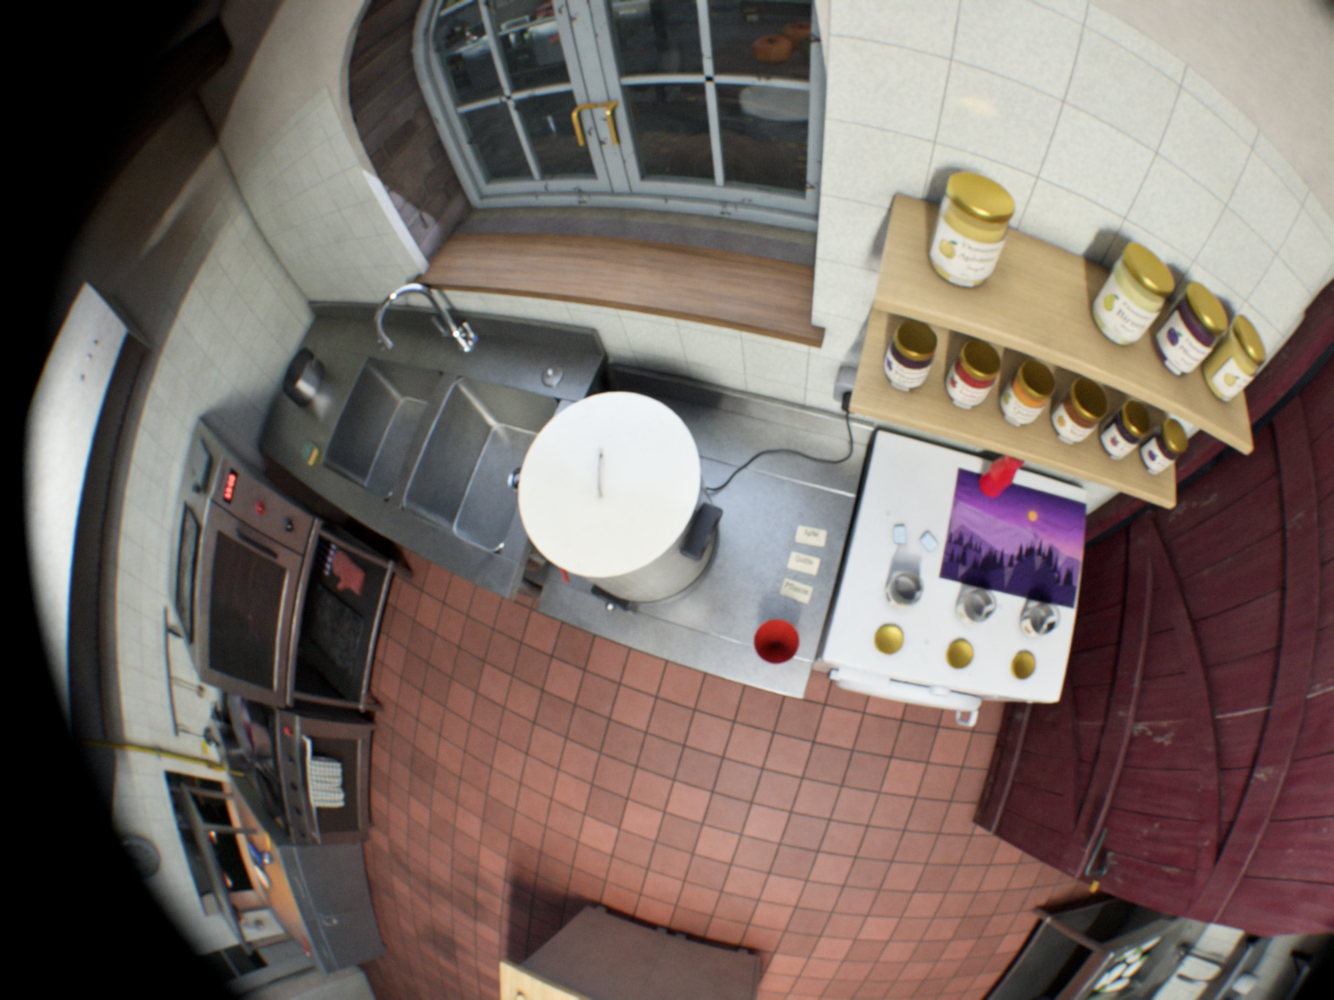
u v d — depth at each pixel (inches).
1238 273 18.90
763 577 52.03
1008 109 18.93
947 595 45.89
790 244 45.25
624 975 37.63
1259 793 12.35
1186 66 8.84
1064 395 31.83
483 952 50.06
